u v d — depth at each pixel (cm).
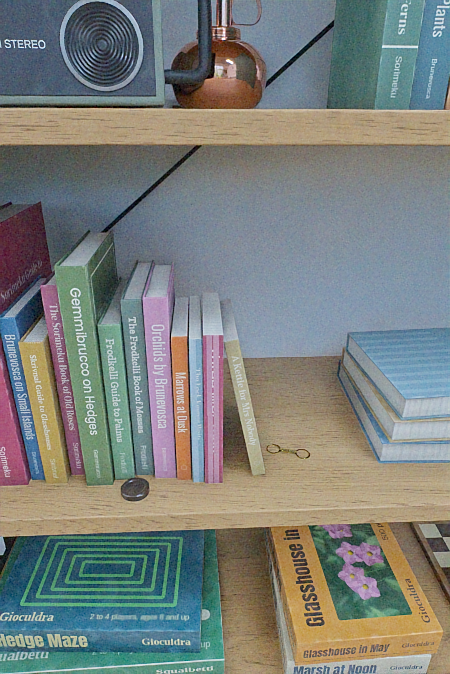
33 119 32.8
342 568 75.3
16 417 49.7
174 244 74.8
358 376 65.7
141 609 67.8
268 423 63.5
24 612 67.3
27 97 42.1
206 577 78.2
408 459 56.4
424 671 69.4
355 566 75.7
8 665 65.5
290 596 70.9
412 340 66.3
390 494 51.6
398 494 51.6
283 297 79.6
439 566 85.6
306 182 71.8
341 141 34.4
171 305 50.1
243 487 52.5
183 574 73.0
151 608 67.9
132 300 45.1
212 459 51.6
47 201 71.1
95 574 73.0
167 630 65.1
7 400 47.9
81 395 47.6
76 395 47.6
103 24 40.2
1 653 67.0
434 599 81.3
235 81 48.5
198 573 73.2
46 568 73.9
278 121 33.6
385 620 67.5
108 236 52.7
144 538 79.2
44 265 59.5
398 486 52.7
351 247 76.5
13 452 50.7
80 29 40.3
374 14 37.6
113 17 40.2
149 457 53.2
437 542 90.5
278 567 76.6
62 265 43.1
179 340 46.1
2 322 45.2
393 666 68.6
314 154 70.2
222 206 72.7
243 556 89.1
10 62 40.7
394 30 35.9
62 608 67.9
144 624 65.8
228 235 74.7
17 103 42.3
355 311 81.3
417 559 88.6
